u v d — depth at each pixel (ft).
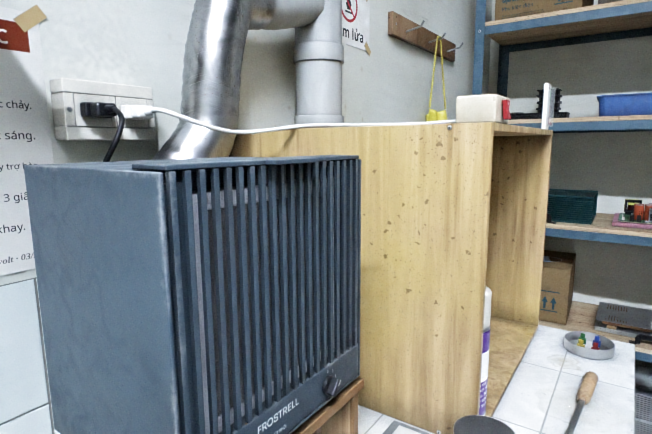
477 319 1.817
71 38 1.797
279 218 1.289
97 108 1.703
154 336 1.030
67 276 1.238
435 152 1.820
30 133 1.700
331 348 1.569
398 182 1.933
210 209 1.103
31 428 1.792
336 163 1.495
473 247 1.785
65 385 1.345
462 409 1.909
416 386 2.023
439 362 1.941
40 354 1.796
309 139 2.173
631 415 2.128
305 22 2.566
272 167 1.228
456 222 1.811
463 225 1.796
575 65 6.057
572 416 2.055
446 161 1.799
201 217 1.042
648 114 4.831
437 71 5.021
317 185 1.412
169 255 0.991
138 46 2.038
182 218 1.011
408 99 4.456
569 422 2.079
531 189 2.996
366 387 2.184
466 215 1.783
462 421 1.806
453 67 5.432
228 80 2.054
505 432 1.761
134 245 1.025
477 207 1.754
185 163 1.007
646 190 5.799
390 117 4.166
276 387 1.335
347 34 3.440
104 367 1.189
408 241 1.945
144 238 0.998
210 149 2.022
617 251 6.077
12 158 1.658
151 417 1.087
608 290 6.203
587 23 5.320
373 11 3.745
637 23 5.339
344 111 3.508
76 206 1.154
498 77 6.530
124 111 1.865
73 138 1.740
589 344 2.862
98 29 1.883
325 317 1.519
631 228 5.007
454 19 5.322
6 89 1.624
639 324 5.250
